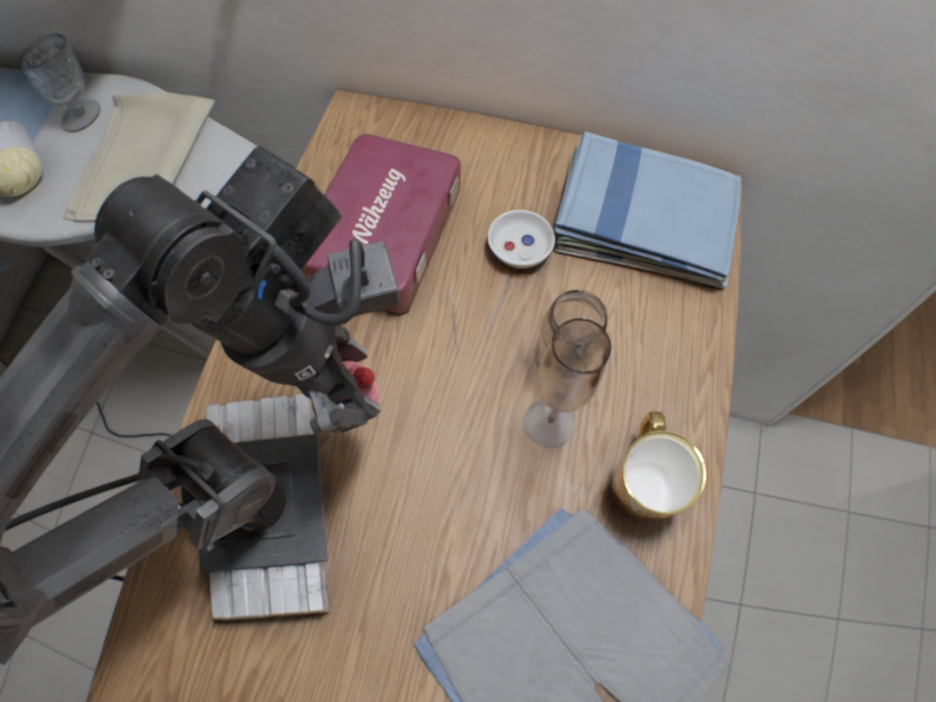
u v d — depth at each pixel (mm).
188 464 500
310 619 649
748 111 807
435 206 799
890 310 1090
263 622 646
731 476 1630
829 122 775
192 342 1539
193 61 976
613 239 794
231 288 354
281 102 1030
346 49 894
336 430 507
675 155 924
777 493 1610
